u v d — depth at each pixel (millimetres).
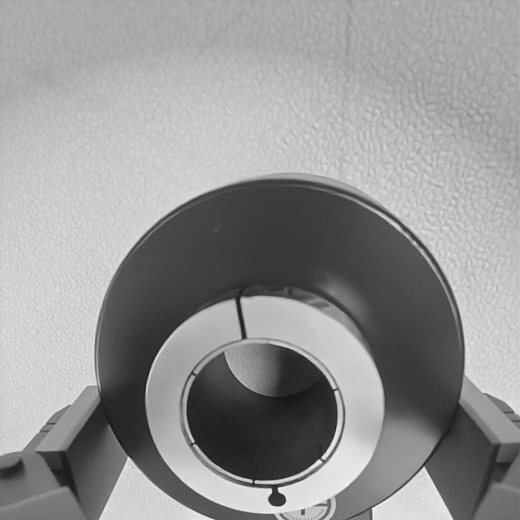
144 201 115
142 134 107
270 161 105
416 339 89
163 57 99
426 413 97
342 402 86
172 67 99
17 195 119
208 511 123
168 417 95
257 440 115
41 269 129
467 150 98
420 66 92
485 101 93
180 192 112
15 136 112
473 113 95
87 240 122
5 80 106
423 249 81
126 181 113
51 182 116
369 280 85
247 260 87
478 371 123
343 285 86
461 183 101
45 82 105
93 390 115
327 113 99
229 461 104
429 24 89
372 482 109
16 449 168
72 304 133
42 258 127
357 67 94
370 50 92
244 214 83
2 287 134
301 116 100
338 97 97
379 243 81
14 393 154
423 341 89
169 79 101
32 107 108
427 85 94
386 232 80
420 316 87
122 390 107
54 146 112
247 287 85
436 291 84
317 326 79
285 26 93
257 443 114
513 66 90
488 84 92
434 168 101
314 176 94
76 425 99
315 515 117
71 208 119
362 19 90
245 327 87
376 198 106
